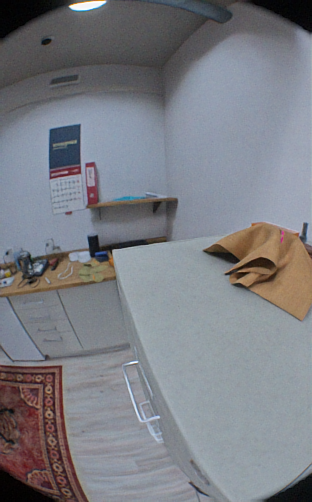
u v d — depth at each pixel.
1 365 0.923
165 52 0.712
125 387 1.087
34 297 0.954
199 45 0.465
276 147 0.460
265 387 0.084
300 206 0.444
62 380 1.041
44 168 1.094
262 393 0.080
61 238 1.380
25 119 0.805
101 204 1.145
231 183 0.769
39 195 1.163
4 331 0.920
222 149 0.755
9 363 1.001
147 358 0.127
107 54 0.656
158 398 0.122
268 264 0.201
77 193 1.293
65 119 0.981
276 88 0.307
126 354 1.427
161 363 0.121
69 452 0.404
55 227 1.324
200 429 0.064
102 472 0.310
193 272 0.267
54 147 1.054
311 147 0.319
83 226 1.424
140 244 1.644
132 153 1.336
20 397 0.705
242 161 0.656
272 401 0.070
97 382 1.101
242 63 0.350
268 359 0.108
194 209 1.164
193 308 0.187
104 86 0.935
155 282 0.243
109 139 1.213
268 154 0.509
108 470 0.341
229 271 0.243
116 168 1.341
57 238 1.365
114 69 0.878
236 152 0.672
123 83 0.993
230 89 0.519
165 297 0.209
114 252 0.357
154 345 0.140
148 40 0.525
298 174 0.414
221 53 0.396
